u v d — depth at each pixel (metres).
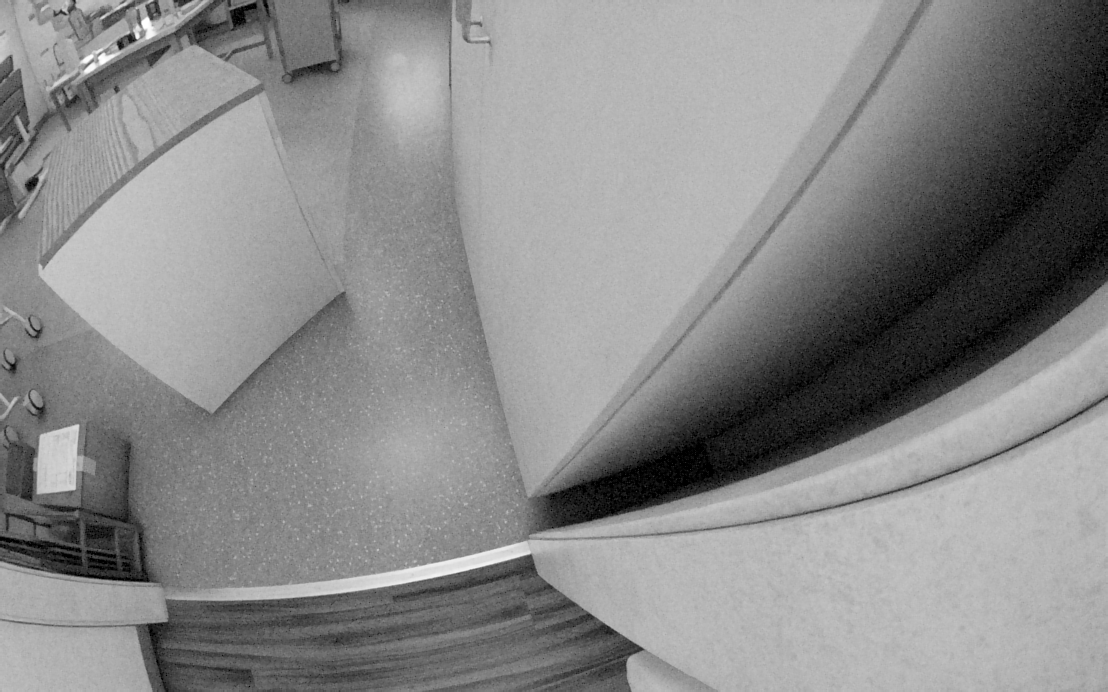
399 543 0.903
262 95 0.594
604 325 0.279
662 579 0.206
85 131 0.456
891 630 0.064
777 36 0.093
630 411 0.345
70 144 0.426
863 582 0.077
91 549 0.444
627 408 0.330
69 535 0.507
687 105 0.146
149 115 0.496
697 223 0.160
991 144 0.120
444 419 1.098
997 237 0.318
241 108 0.569
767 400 0.708
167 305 0.644
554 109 0.289
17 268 0.836
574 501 1.045
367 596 0.812
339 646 0.722
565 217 0.314
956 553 0.051
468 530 0.957
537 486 0.726
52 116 1.638
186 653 0.547
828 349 0.453
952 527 0.053
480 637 0.817
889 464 0.076
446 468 1.030
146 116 0.494
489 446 1.083
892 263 0.233
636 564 0.243
